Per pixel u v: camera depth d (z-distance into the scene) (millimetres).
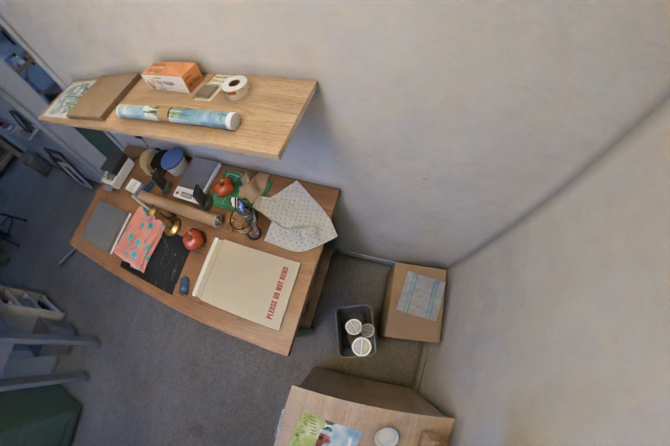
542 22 293
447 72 455
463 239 1116
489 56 391
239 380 1422
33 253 1763
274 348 754
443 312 1397
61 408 1035
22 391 931
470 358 902
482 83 448
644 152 331
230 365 1465
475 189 769
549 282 590
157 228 927
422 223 1087
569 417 345
